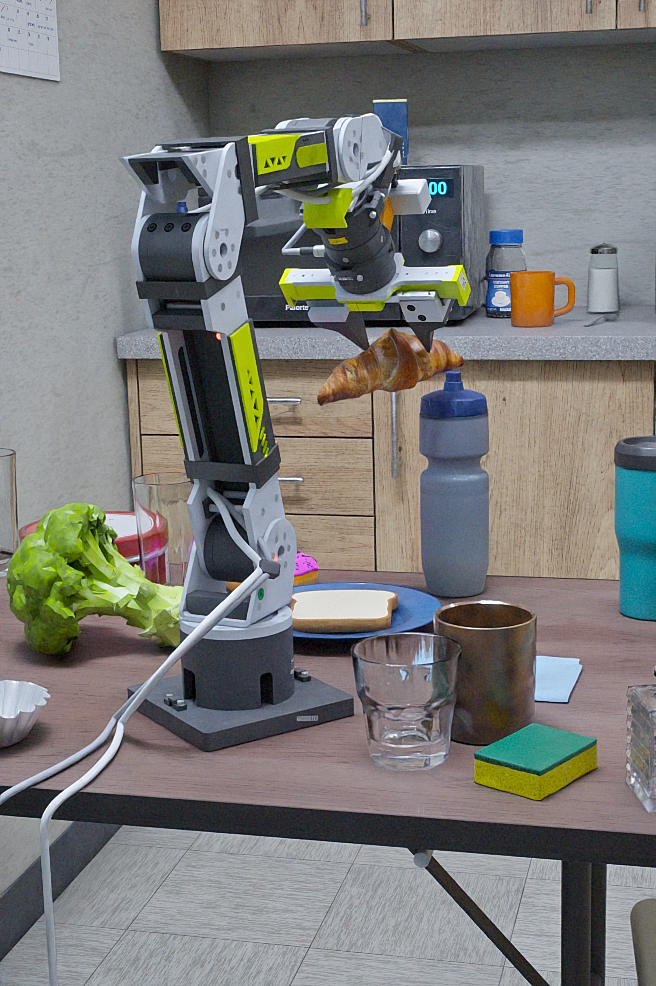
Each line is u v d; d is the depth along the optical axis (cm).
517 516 268.3
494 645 116.6
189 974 230.9
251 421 119.7
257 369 120.4
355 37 284.0
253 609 122.1
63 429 255.7
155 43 293.8
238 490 127.1
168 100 301.6
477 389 265.5
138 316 288.4
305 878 261.8
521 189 314.0
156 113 295.2
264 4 286.8
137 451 283.0
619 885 256.3
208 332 120.8
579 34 280.1
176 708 123.6
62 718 127.2
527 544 268.9
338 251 140.0
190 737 120.5
